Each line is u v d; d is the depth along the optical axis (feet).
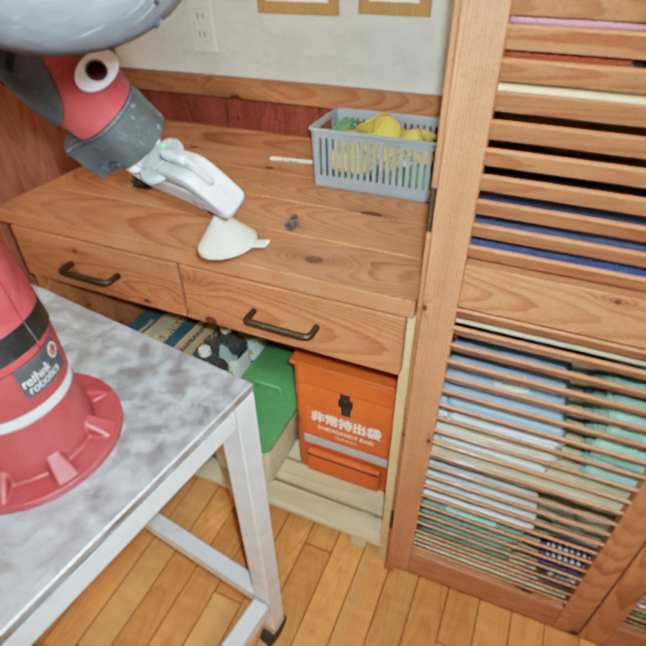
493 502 3.626
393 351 2.795
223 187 1.871
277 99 4.050
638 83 1.641
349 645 3.741
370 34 3.560
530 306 2.229
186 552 3.655
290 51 3.849
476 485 3.740
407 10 3.366
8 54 1.451
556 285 2.126
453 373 3.297
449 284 2.324
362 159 3.446
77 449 1.889
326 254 2.941
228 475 4.733
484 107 1.844
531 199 2.726
